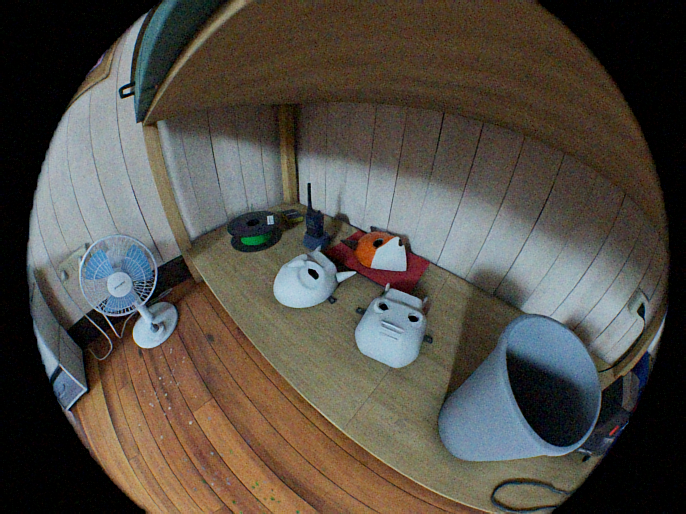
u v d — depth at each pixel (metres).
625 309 0.280
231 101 0.365
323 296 0.539
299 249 0.718
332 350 0.438
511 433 0.142
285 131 0.782
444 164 0.543
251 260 0.654
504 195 0.473
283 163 0.887
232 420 0.414
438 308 0.548
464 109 0.273
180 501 0.186
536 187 0.404
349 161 0.748
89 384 0.304
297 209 0.966
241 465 0.329
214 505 0.220
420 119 0.517
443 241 0.663
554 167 0.348
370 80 0.180
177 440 0.327
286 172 0.904
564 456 0.182
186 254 0.681
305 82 0.208
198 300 0.704
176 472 0.255
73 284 0.347
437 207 0.622
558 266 0.436
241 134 0.713
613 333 0.326
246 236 0.649
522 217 0.463
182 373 0.480
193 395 0.439
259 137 0.782
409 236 0.742
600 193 0.278
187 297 0.707
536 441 0.108
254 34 0.055
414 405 0.349
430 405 0.348
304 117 0.770
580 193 0.323
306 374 0.390
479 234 0.571
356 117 0.636
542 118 0.123
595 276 0.355
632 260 0.241
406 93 0.241
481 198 0.519
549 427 0.175
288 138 0.811
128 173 0.439
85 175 0.297
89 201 0.345
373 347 0.418
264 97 0.371
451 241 0.643
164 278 0.687
